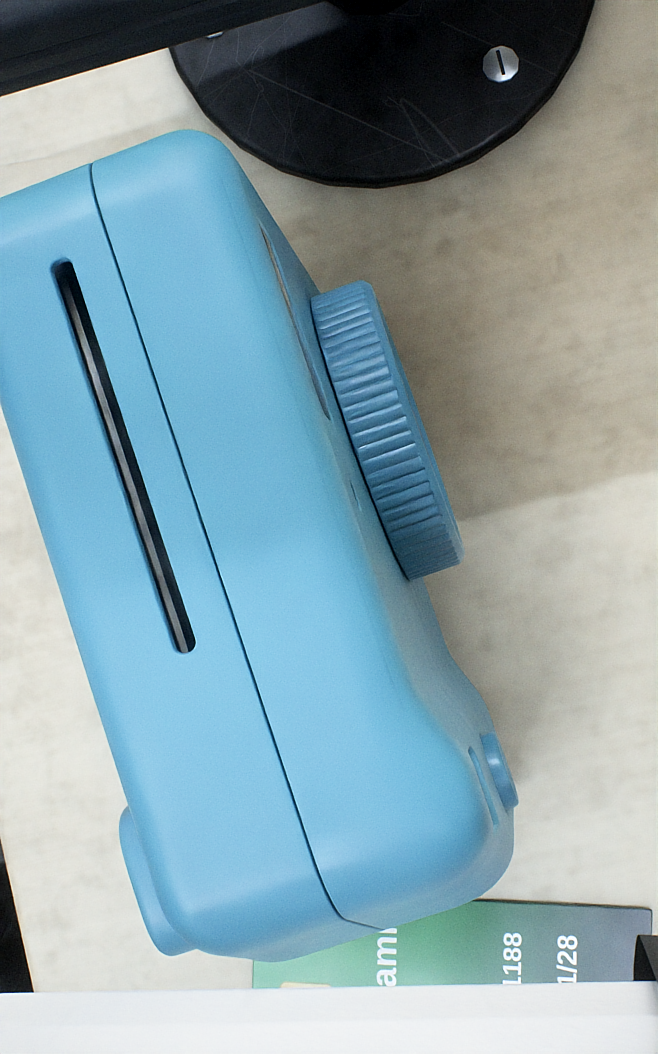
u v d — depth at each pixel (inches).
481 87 12.46
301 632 7.60
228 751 7.62
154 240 7.81
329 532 7.64
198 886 7.60
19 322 7.89
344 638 7.57
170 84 13.07
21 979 38.45
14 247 7.91
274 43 12.68
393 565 9.36
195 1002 2.65
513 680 12.40
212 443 7.71
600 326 12.46
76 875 12.80
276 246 8.89
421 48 12.49
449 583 12.51
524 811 12.33
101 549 7.76
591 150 12.55
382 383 9.29
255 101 12.72
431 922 12.32
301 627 7.60
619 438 12.39
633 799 12.22
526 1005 2.60
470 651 12.46
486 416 12.55
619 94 12.55
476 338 12.59
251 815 7.58
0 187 13.23
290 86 12.66
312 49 12.61
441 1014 2.55
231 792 7.60
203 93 12.81
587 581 12.36
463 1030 2.49
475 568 12.49
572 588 12.37
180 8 9.11
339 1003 2.63
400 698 7.60
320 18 12.60
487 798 8.41
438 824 7.49
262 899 7.58
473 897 8.81
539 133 12.62
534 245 12.57
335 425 8.62
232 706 7.62
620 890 12.19
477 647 12.45
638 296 12.43
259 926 7.65
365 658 7.57
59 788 12.86
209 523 7.69
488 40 12.45
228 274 7.76
